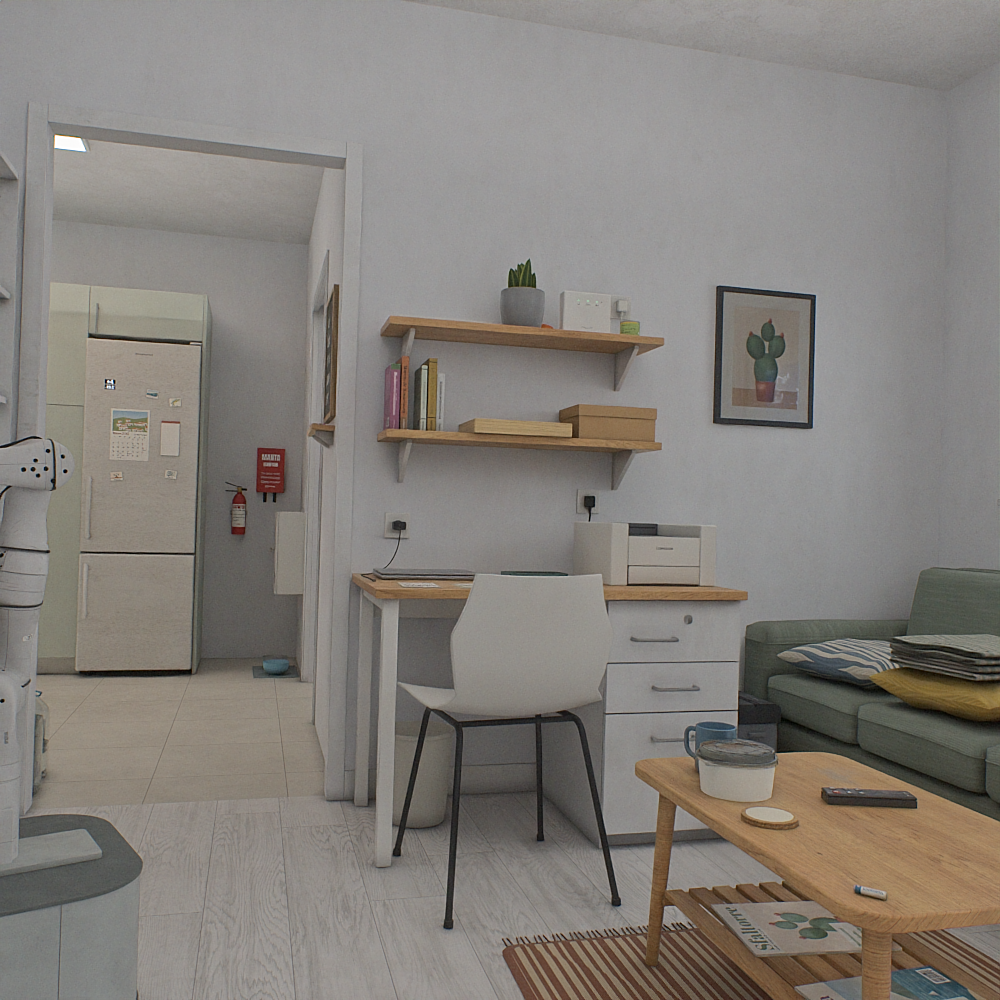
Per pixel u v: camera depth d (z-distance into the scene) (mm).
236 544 5835
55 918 1490
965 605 3030
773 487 3423
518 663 2193
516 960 1942
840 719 2743
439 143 3118
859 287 3521
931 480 3595
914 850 1463
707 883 2403
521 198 3188
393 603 2461
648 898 2297
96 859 1670
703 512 3352
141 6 2884
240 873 2383
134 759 3427
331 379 3482
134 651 5065
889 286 3554
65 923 1499
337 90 3034
